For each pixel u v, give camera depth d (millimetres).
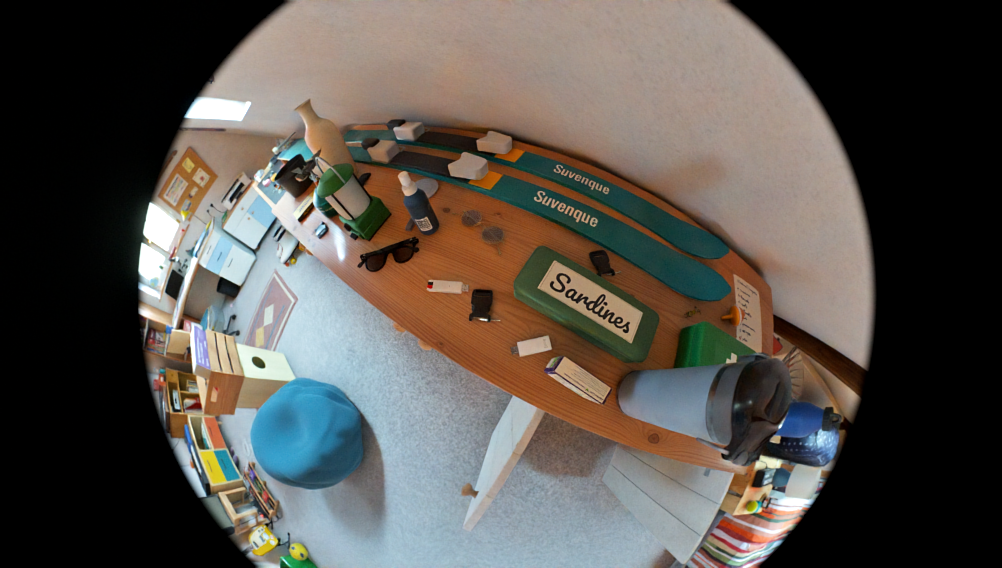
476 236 410
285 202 522
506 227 416
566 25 106
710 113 124
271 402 571
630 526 663
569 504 769
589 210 418
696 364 252
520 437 315
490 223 420
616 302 302
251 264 1330
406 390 1002
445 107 450
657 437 271
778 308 464
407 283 379
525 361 329
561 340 339
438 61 228
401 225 428
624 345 280
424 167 463
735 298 352
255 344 1054
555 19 101
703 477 303
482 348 337
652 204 434
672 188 393
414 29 136
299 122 651
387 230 425
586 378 250
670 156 278
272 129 742
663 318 345
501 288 372
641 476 551
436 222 399
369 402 972
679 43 64
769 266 315
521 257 392
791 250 184
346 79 273
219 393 367
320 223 453
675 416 155
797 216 117
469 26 134
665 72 112
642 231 412
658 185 427
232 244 989
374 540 619
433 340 343
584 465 850
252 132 722
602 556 588
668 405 169
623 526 670
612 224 407
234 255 1050
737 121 101
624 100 205
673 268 373
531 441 911
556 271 320
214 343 427
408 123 505
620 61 133
